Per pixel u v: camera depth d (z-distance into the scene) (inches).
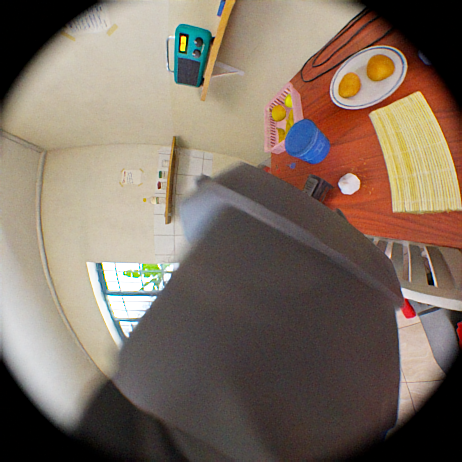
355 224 8.09
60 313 22.07
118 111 16.74
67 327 23.01
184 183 41.05
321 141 8.78
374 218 6.46
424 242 2.89
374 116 4.41
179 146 38.15
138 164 34.00
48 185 19.32
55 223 22.63
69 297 25.83
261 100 18.23
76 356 20.76
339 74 5.17
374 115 4.38
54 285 22.56
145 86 12.88
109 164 29.66
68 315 24.90
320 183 8.88
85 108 11.74
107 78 8.25
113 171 30.74
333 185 9.98
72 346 21.43
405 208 4.03
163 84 13.49
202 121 25.94
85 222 28.56
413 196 3.43
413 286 2.83
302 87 10.38
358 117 5.88
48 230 21.21
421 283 2.62
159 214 39.18
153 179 36.96
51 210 21.29
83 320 28.27
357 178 7.04
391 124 3.52
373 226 6.56
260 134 30.51
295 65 9.26
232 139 34.46
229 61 10.30
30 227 14.98
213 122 26.47
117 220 33.73
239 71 12.00
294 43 5.93
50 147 15.89
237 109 21.60
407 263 11.81
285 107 14.29
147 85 12.79
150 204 37.79
